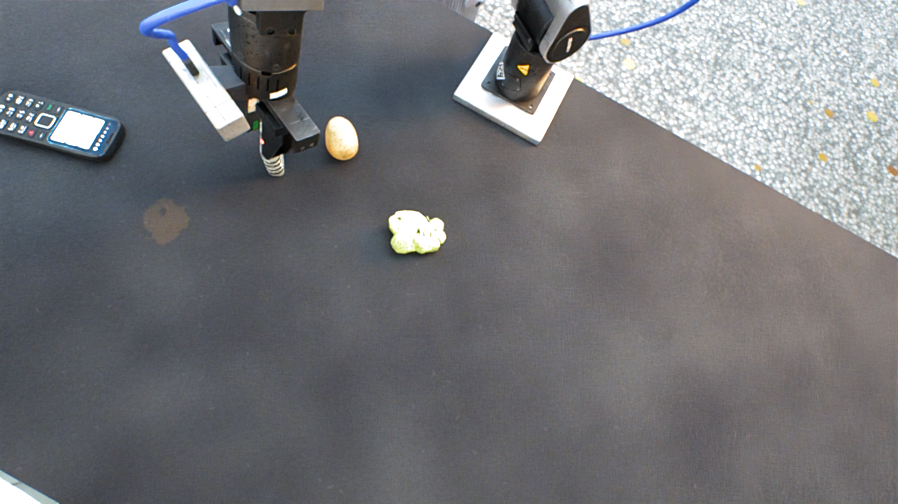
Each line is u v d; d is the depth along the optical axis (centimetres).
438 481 46.3
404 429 47.4
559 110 65.6
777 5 214.6
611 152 64.8
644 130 67.4
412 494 45.5
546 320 54.4
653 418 52.8
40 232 47.3
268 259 50.7
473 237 56.3
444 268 54.2
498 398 50.3
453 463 47.2
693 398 54.5
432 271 53.8
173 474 42.4
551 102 64.1
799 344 59.9
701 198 65.0
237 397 45.5
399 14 66.1
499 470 47.8
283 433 45.2
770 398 56.4
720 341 57.8
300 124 41.0
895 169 191.7
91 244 47.8
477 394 50.0
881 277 66.3
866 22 223.3
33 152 49.9
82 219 48.5
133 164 51.5
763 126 185.7
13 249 46.3
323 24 63.0
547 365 52.6
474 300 53.6
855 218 178.0
